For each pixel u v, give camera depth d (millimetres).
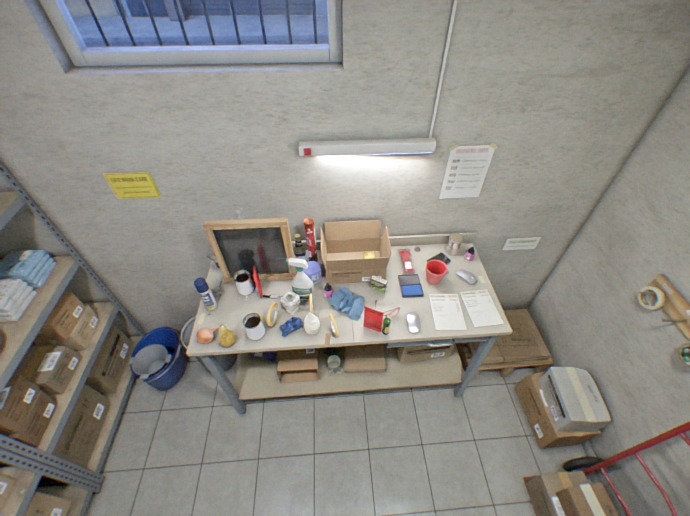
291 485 1949
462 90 1383
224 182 1609
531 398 2145
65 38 1209
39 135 1380
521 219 1941
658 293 1504
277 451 2066
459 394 2259
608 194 1817
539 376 2153
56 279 1739
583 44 1293
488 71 1338
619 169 1738
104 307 2132
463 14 1192
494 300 1736
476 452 2073
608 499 1613
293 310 1639
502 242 2070
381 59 1276
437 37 1237
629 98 1465
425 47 1258
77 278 2004
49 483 1861
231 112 1374
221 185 1620
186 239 1850
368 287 1784
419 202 1791
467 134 1528
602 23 1247
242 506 1881
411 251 1964
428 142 1489
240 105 1357
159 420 2178
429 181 1698
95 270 1968
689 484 1471
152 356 2254
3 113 1308
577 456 2063
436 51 1271
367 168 1615
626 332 1750
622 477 1822
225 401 2263
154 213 1707
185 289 2155
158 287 2121
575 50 1307
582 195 1846
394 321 1646
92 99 1297
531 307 2584
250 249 1681
